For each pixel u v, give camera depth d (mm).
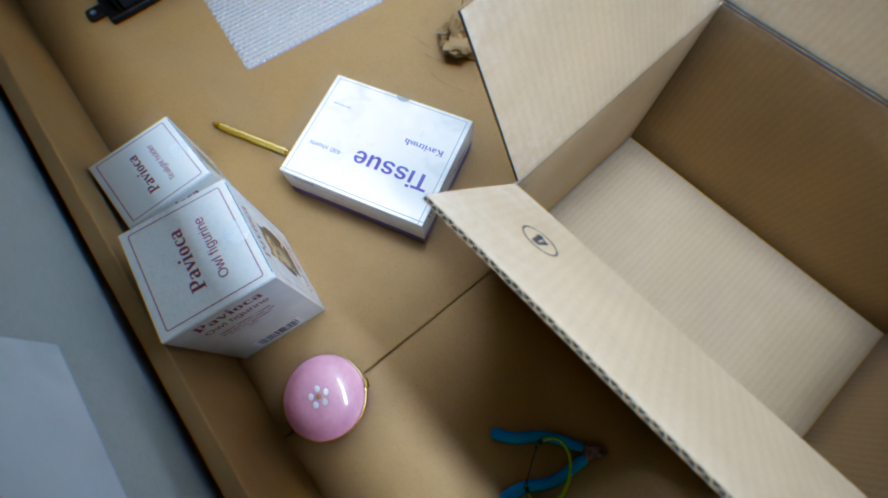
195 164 504
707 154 523
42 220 418
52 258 391
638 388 198
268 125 640
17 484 227
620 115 442
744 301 522
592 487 468
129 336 415
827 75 372
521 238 254
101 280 439
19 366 278
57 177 462
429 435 491
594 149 477
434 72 659
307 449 492
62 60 698
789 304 518
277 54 683
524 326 527
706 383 250
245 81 669
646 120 560
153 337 400
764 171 480
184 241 407
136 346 414
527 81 305
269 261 402
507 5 269
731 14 398
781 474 216
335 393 452
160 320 383
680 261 542
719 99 463
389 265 560
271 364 525
